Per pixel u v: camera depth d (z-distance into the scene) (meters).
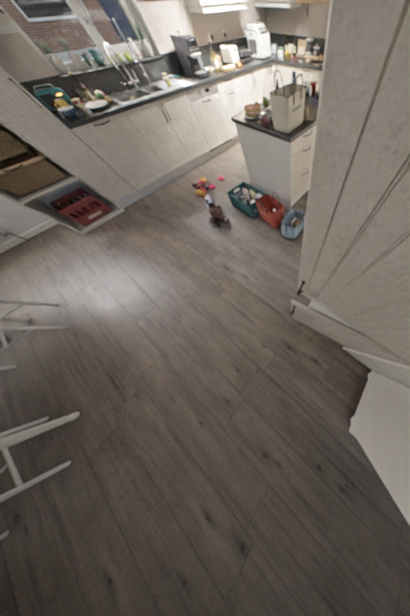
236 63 2.460
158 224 2.053
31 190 1.545
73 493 0.972
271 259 1.787
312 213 0.235
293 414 1.146
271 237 1.942
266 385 1.229
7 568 0.848
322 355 1.326
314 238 0.286
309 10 2.417
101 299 1.568
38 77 1.512
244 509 0.940
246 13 2.507
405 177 0.132
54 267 1.747
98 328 1.437
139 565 0.851
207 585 0.822
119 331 1.423
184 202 2.257
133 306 1.533
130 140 1.866
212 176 2.558
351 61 0.100
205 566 0.849
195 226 2.034
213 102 2.343
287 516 0.927
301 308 0.679
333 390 1.212
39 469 1.020
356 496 0.962
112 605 0.796
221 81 2.286
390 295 0.289
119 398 1.194
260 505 0.947
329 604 0.796
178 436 1.092
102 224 2.057
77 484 0.989
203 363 1.301
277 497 0.961
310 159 1.827
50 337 1.401
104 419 1.136
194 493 0.970
